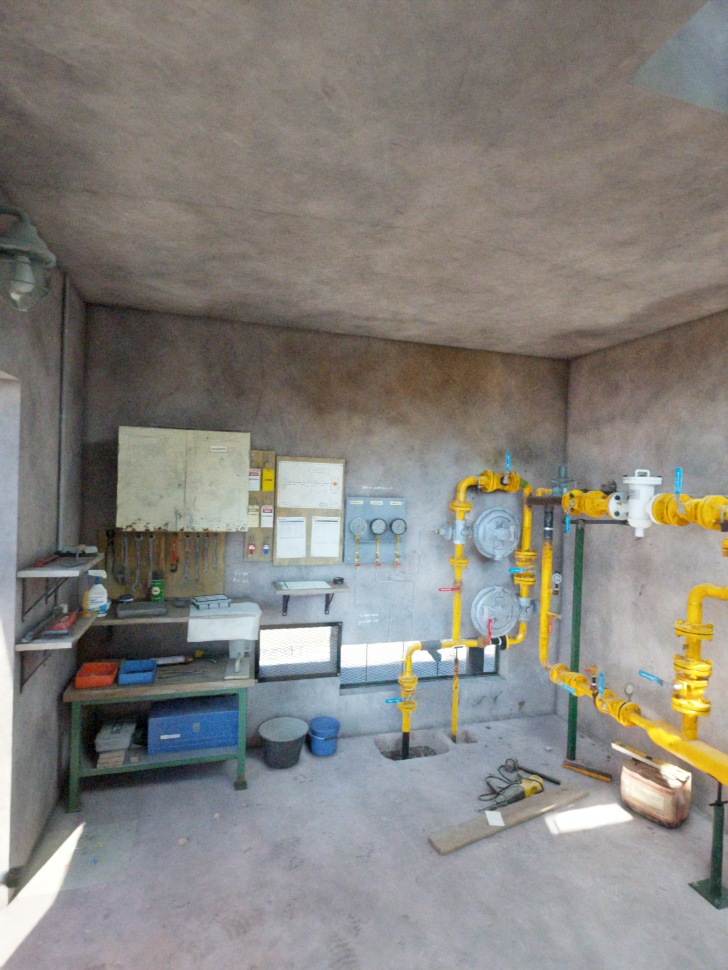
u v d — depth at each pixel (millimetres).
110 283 2651
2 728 2025
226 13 1079
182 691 2743
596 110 1321
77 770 2637
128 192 1783
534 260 2213
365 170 1610
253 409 3270
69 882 2176
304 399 3361
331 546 3414
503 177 1623
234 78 1255
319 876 2255
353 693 3521
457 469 3686
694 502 2329
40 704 2377
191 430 2826
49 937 1917
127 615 2747
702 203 1731
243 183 1704
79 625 2320
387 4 1047
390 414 3533
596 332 3207
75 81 1282
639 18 1059
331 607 3443
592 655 3608
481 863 2365
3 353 1849
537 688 3918
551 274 2353
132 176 1686
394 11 1062
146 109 1373
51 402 2404
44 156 1594
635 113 1327
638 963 1892
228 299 2832
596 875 2315
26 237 1500
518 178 1625
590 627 3635
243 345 3244
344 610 3469
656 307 2732
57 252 2295
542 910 2114
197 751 2866
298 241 2109
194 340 3160
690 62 1283
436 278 2444
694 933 2029
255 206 1847
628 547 3325
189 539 3159
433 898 2157
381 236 2042
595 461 3635
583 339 3368
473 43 1133
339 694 3496
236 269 2417
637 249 2079
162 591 3032
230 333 3220
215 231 2047
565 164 1547
